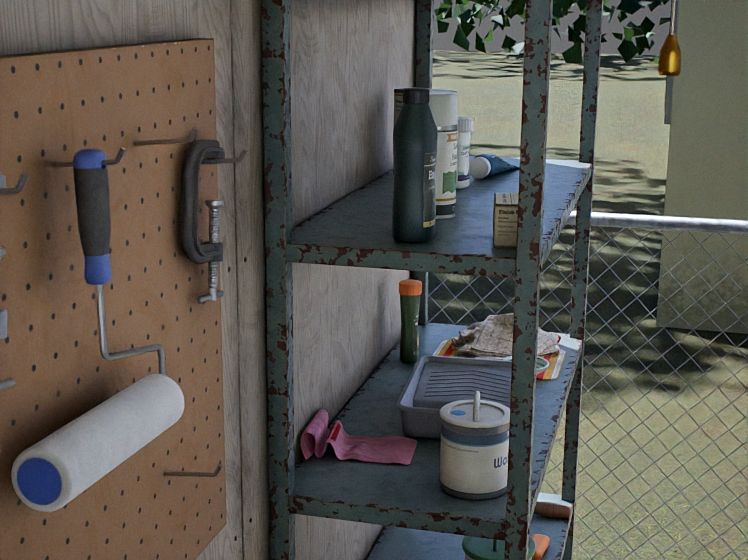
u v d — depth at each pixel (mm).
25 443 1022
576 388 2595
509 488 1647
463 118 2106
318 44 1846
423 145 1619
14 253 984
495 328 2446
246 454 1655
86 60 1079
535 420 2069
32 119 996
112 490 1194
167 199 1274
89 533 1152
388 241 1670
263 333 1689
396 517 1708
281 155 1616
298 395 1874
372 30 2160
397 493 1763
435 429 1969
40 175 1015
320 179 1908
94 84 1097
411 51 2483
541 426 2041
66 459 961
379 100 2247
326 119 1917
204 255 1326
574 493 2656
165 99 1251
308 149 1834
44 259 1032
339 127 1994
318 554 2055
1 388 942
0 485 988
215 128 1393
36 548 1054
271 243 1652
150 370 1262
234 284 1561
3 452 989
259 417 1698
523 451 1628
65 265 1068
